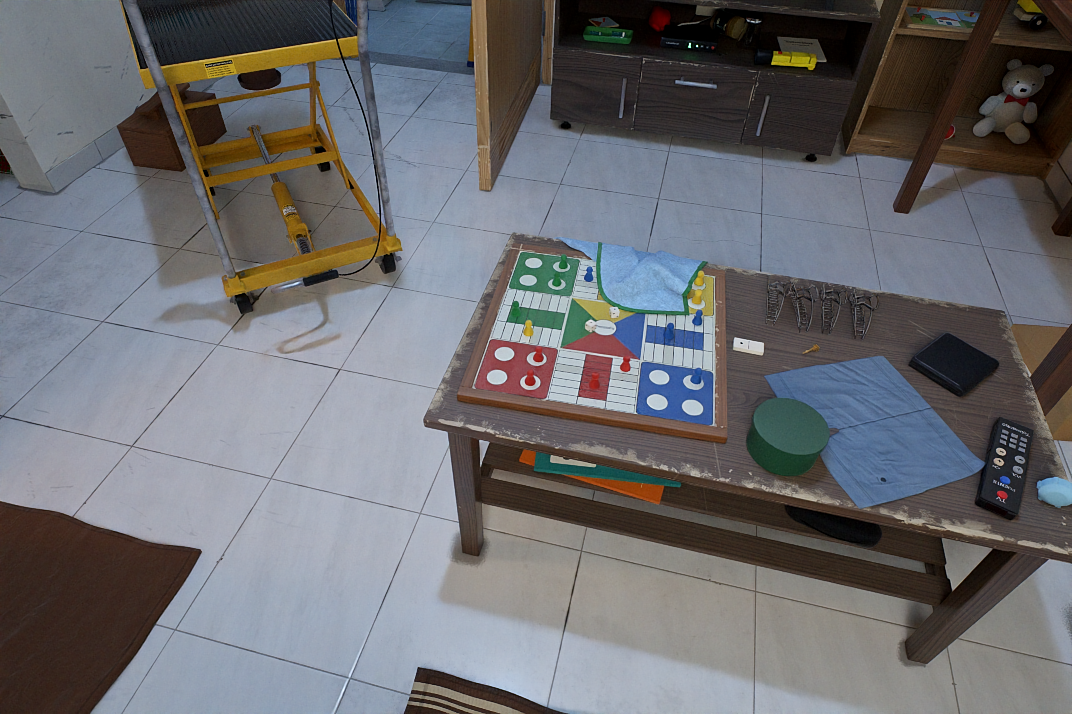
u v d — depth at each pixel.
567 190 2.240
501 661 1.155
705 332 1.115
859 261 1.993
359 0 1.294
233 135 2.461
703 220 2.130
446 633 1.187
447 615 1.210
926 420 1.001
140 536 1.309
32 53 2.007
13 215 2.071
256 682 1.123
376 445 1.476
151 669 1.134
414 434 1.500
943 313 1.180
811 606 1.236
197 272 1.891
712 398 1.011
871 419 1.001
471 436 0.986
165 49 1.389
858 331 1.142
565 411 0.983
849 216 2.164
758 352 1.092
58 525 1.310
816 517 1.164
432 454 1.462
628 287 1.143
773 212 2.171
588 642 1.181
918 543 1.175
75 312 1.763
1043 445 0.975
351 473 1.423
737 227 2.106
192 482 1.399
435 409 1.000
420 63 2.962
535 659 1.159
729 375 1.062
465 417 0.990
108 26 2.245
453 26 3.290
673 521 1.196
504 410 1.001
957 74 1.875
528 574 1.269
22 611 1.194
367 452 1.462
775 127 2.313
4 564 1.255
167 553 1.273
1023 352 1.623
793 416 0.935
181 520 1.335
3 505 1.339
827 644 1.187
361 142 2.444
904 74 2.476
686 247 2.025
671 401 1.005
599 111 2.424
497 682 1.131
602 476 1.242
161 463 1.431
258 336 1.713
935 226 2.133
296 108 2.626
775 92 2.235
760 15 2.287
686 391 1.020
